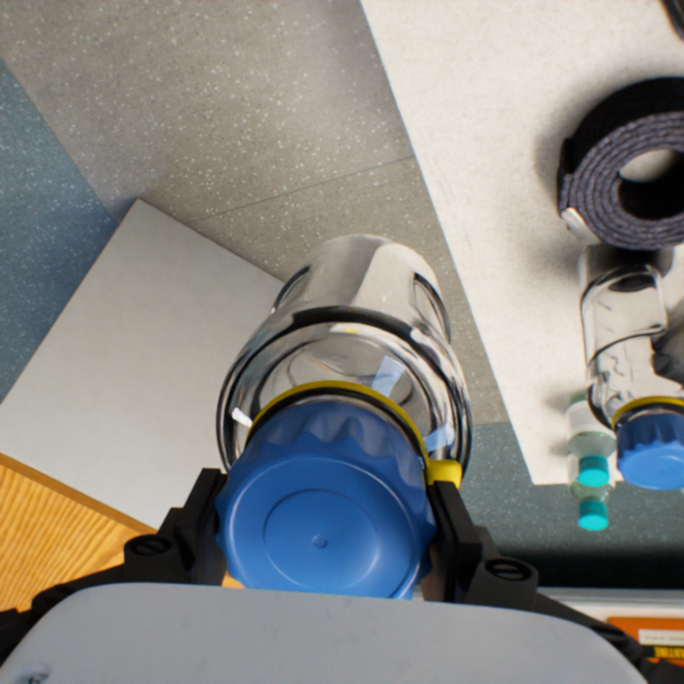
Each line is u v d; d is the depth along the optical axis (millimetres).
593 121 507
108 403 1381
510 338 691
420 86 538
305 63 1369
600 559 2281
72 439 1308
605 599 2036
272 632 108
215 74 1436
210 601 119
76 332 1436
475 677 98
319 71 1372
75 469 1279
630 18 468
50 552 1448
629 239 527
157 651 103
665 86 478
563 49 492
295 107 1440
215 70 1430
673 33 467
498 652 105
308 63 1367
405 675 97
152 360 1482
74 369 1389
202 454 1413
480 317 683
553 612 141
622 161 486
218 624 110
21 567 1555
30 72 1551
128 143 1616
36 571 1548
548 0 473
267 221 1668
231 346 1597
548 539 2279
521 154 555
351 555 167
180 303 1599
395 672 98
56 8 1427
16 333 2261
